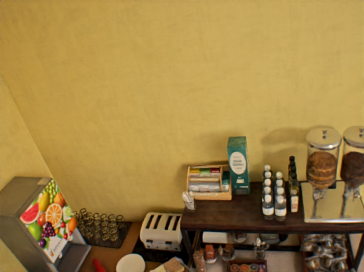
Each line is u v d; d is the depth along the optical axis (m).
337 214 1.420
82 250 2.099
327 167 1.267
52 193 1.807
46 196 1.753
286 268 1.709
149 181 2.091
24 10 1.575
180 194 2.090
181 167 1.946
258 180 1.857
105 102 1.802
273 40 1.369
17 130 2.006
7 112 1.923
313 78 1.420
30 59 1.755
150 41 1.518
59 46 1.657
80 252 2.083
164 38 1.492
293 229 1.458
